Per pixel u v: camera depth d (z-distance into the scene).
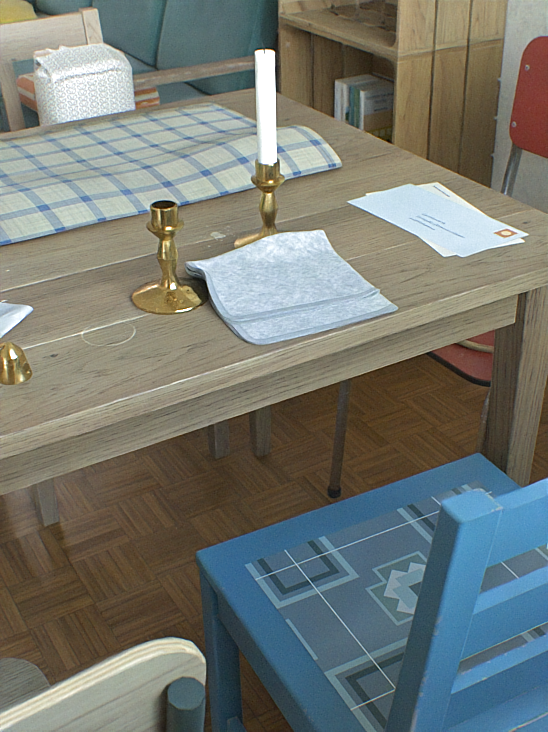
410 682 0.751
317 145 1.441
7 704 1.002
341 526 1.227
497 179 2.398
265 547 1.197
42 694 0.519
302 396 2.320
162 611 1.735
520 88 1.813
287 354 1.007
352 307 1.065
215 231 1.259
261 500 1.994
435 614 0.688
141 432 1.029
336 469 1.965
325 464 2.092
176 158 1.428
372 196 1.345
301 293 1.087
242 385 1.070
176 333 1.033
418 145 2.249
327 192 1.366
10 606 1.753
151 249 1.216
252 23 2.791
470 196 1.343
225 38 2.892
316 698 1.001
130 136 1.567
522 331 1.246
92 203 1.298
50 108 1.712
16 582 1.805
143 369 0.972
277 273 1.131
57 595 1.774
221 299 1.076
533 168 2.281
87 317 1.067
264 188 1.164
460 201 1.326
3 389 0.946
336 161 1.426
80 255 1.205
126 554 1.864
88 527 1.933
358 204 1.322
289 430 2.202
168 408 1.033
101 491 2.029
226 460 2.111
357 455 2.117
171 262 1.072
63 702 0.520
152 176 1.374
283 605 1.112
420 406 2.273
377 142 1.544
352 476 2.055
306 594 1.126
